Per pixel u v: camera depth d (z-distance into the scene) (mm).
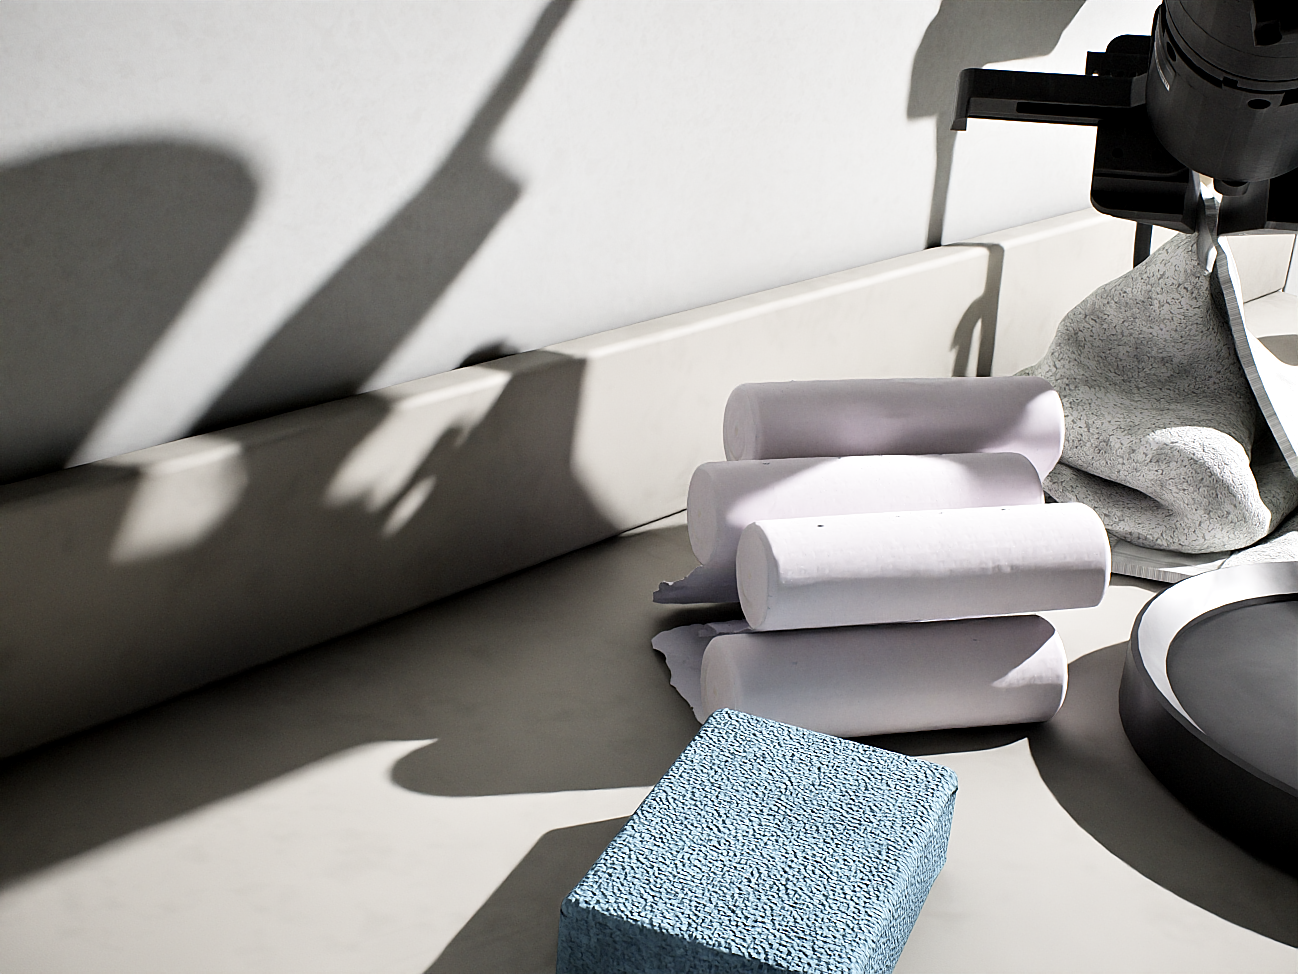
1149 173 580
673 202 629
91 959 406
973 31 734
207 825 457
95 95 453
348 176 520
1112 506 662
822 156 684
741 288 672
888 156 716
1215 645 559
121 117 460
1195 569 635
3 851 441
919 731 529
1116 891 462
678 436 645
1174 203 590
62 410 474
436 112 537
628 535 640
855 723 510
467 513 576
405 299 551
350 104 513
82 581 475
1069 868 470
